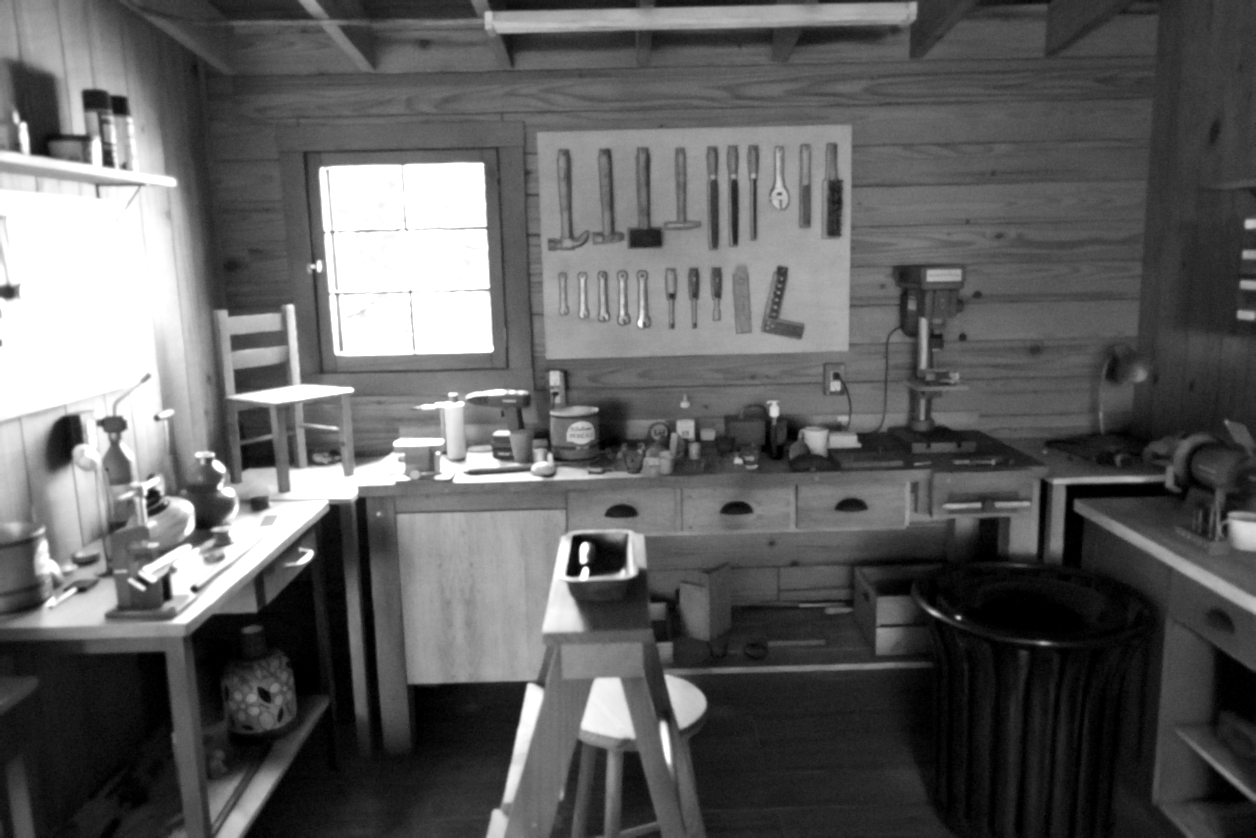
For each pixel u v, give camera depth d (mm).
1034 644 2295
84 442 2411
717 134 3317
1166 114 3269
